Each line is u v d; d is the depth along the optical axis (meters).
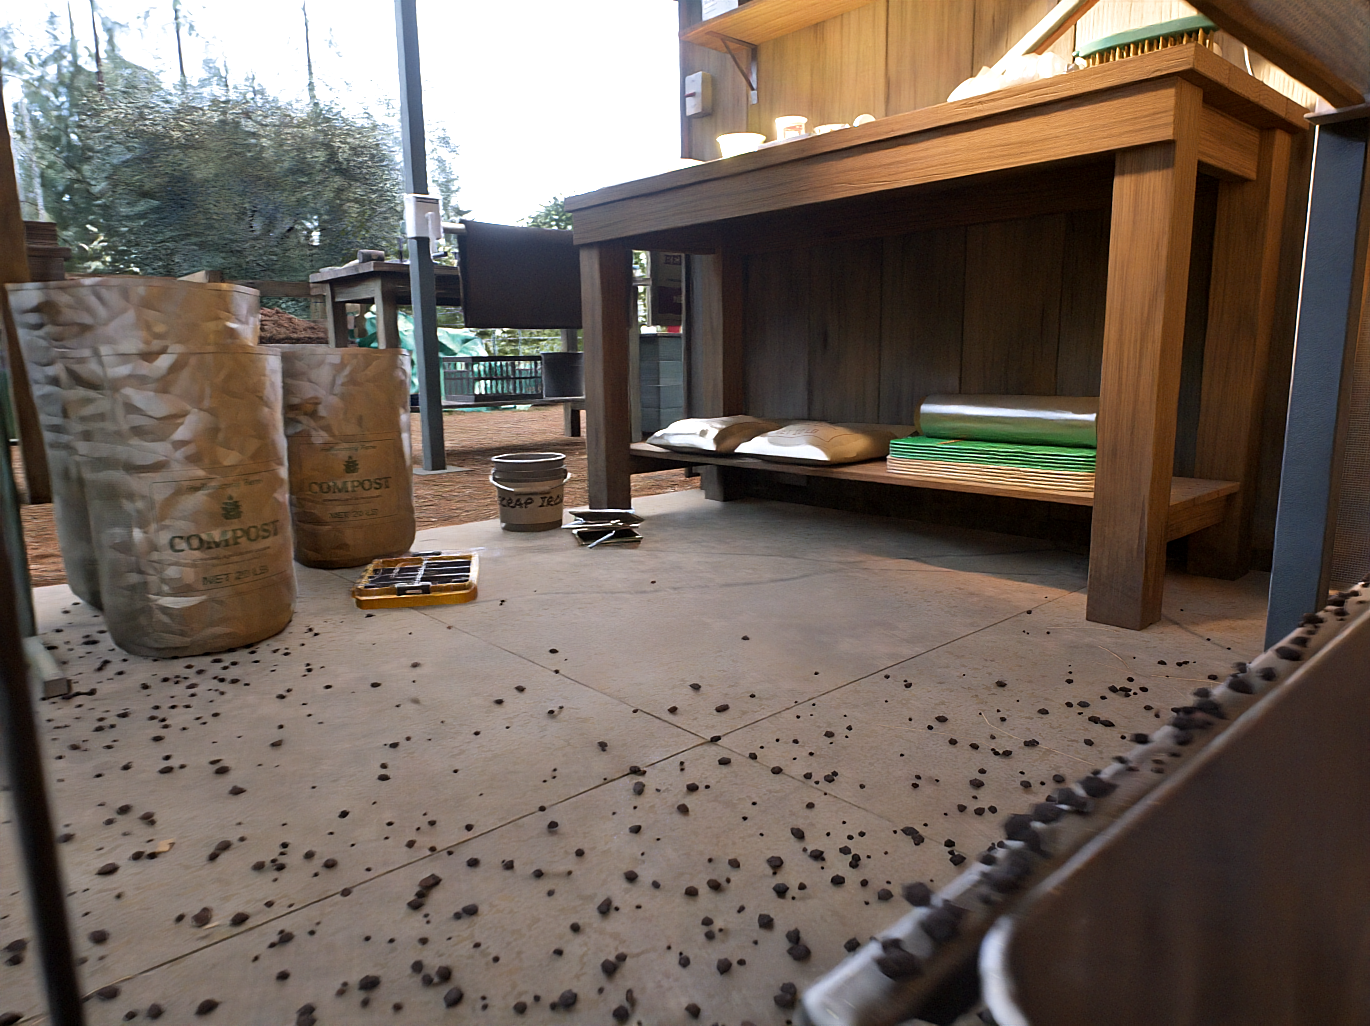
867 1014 0.180
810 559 1.981
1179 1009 0.274
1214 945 0.294
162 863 0.815
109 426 1.296
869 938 0.695
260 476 1.417
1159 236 1.341
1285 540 0.841
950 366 2.255
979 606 1.594
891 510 2.468
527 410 7.759
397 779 0.972
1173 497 1.537
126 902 0.757
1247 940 0.317
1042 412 1.735
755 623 1.515
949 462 1.794
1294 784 0.351
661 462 2.621
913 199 2.228
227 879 0.788
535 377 4.499
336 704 1.187
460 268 3.713
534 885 0.772
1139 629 1.438
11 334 2.865
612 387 2.436
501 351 21.293
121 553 1.332
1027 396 1.789
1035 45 1.848
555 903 0.746
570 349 5.085
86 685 1.273
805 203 1.803
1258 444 1.735
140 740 1.083
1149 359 1.374
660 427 4.912
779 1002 0.620
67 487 1.596
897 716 1.118
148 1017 0.617
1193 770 0.280
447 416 7.213
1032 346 2.089
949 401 1.894
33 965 0.679
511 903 0.747
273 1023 0.616
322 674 1.302
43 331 1.544
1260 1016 0.329
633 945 0.691
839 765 0.988
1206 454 1.744
